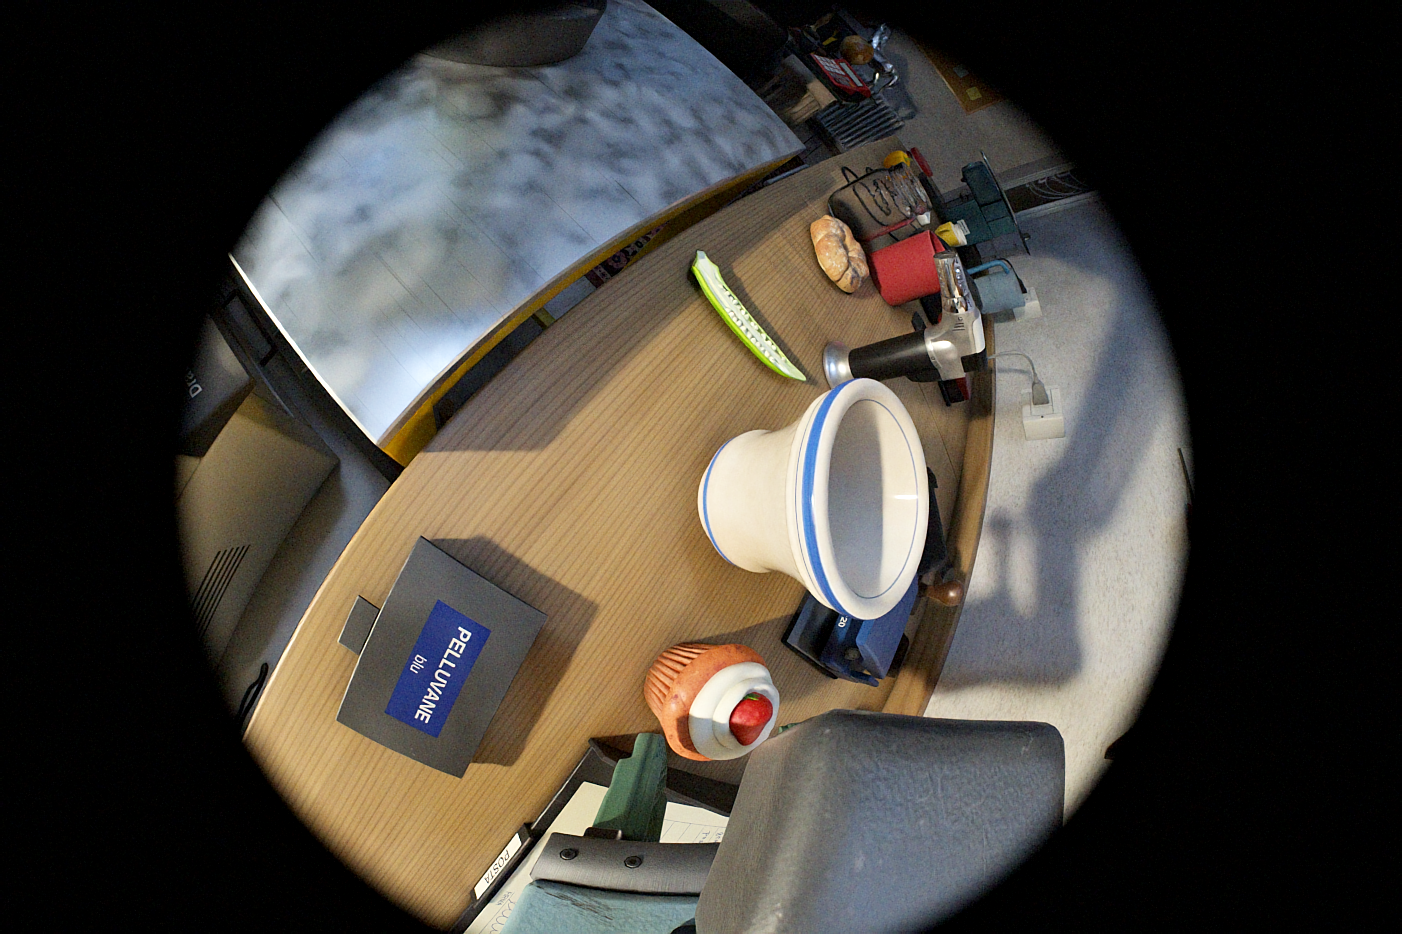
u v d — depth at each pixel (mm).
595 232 177
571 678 198
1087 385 438
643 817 96
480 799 156
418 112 111
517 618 172
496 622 166
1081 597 295
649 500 231
